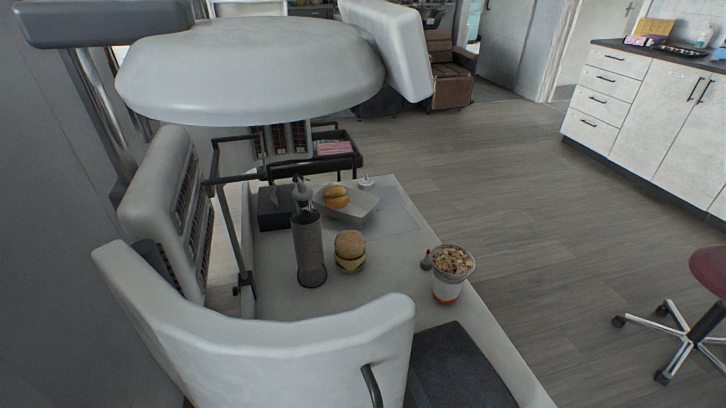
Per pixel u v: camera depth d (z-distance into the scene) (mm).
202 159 791
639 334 1609
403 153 3124
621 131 2699
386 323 312
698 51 2356
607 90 2757
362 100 440
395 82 480
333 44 414
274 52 375
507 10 4464
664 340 1584
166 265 483
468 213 2380
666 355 1523
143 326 362
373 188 1153
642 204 2483
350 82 413
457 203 2478
